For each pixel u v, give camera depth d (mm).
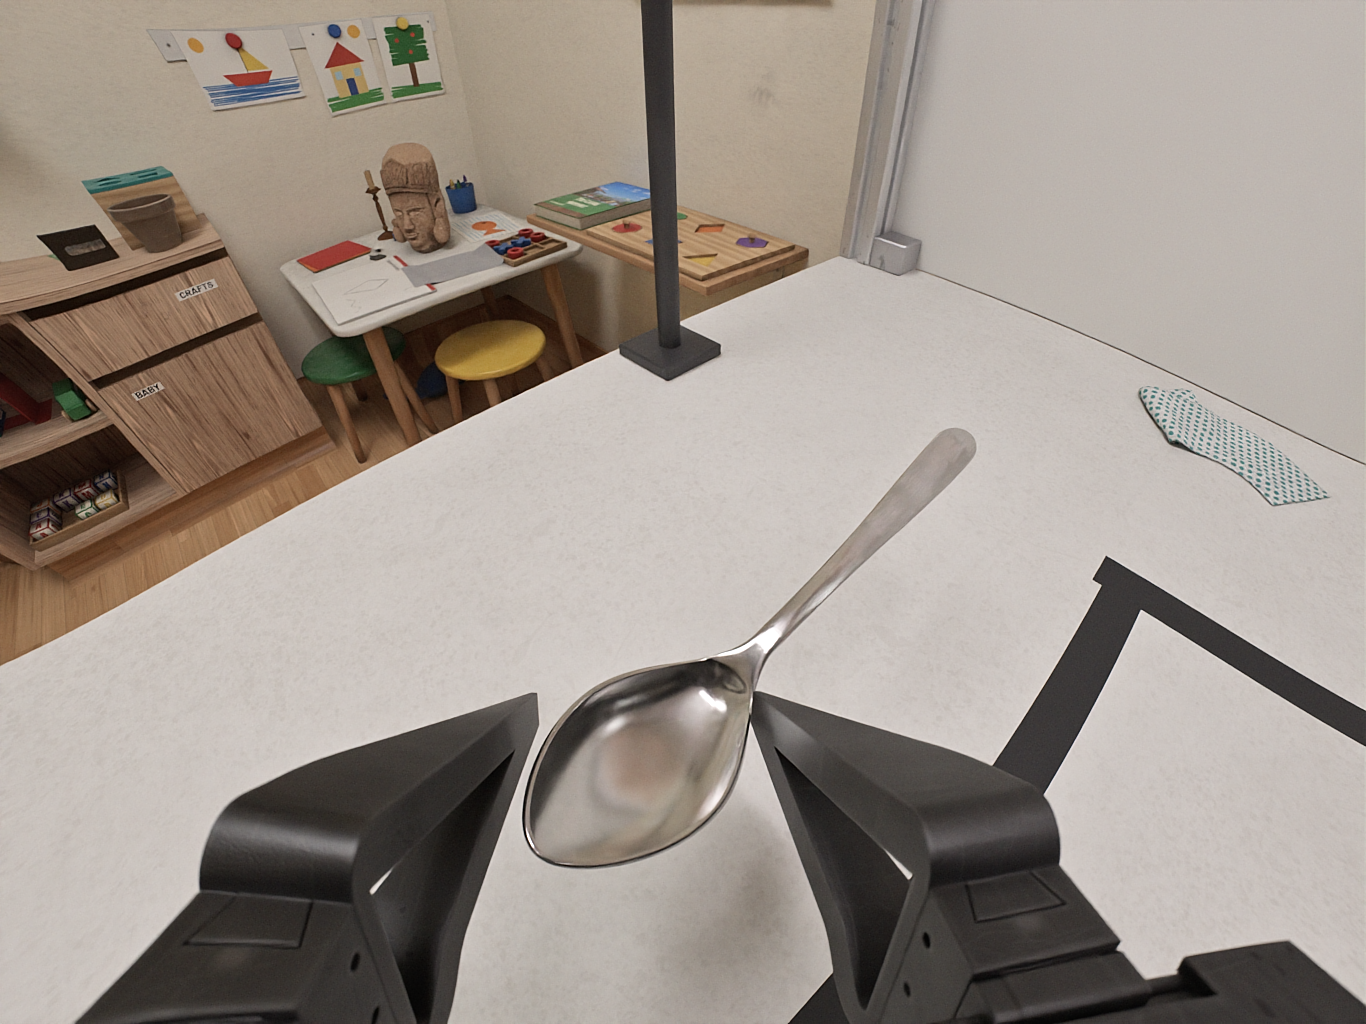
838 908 84
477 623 281
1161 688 251
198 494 1252
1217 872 188
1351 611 278
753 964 177
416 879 83
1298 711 236
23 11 810
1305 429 402
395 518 331
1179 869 191
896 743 92
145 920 174
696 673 144
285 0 989
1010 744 235
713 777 127
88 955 167
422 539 320
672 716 139
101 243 884
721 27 765
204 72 968
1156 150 378
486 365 1252
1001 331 506
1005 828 63
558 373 1713
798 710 117
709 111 882
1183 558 311
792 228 912
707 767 130
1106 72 370
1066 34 372
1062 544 320
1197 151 358
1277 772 216
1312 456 386
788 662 268
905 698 254
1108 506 343
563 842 106
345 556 309
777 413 407
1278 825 199
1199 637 271
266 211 1213
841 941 82
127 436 1020
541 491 349
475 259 1222
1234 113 330
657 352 443
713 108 873
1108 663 263
